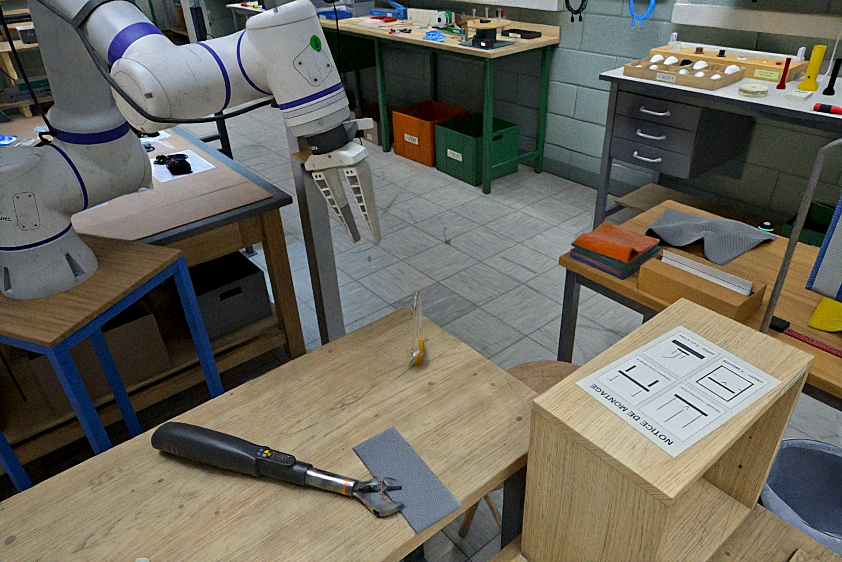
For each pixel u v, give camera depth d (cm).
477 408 95.6
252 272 249.2
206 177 230.3
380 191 397.7
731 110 243.1
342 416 95.4
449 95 464.5
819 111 217.1
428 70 473.5
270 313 248.9
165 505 82.2
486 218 355.7
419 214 364.6
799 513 163.1
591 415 70.2
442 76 462.9
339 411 96.4
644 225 157.8
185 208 205.9
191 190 219.7
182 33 906.1
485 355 246.2
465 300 281.7
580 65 360.2
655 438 66.7
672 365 77.1
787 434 203.0
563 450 71.6
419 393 99.2
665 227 147.1
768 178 297.4
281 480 85.0
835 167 272.2
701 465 63.3
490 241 330.8
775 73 252.9
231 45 85.2
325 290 227.9
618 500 66.8
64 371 117.2
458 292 287.9
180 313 253.0
